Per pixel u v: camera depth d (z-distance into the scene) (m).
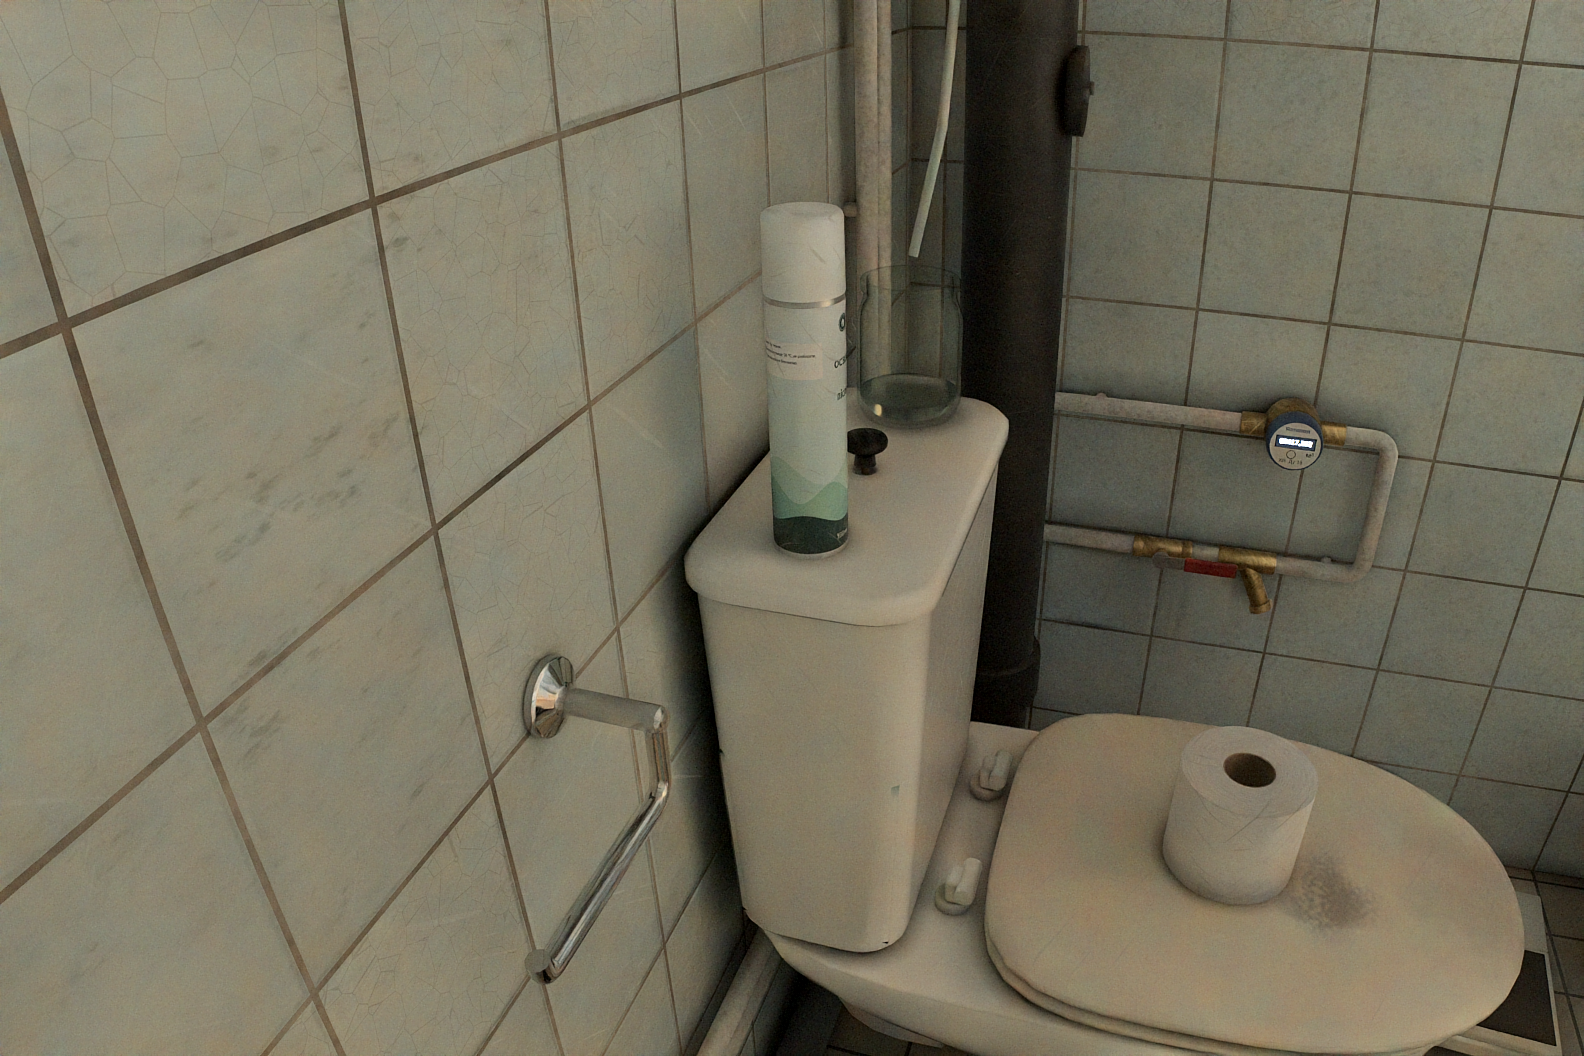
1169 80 1.114
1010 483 1.217
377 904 0.485
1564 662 1.262
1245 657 1.412
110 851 0.338
